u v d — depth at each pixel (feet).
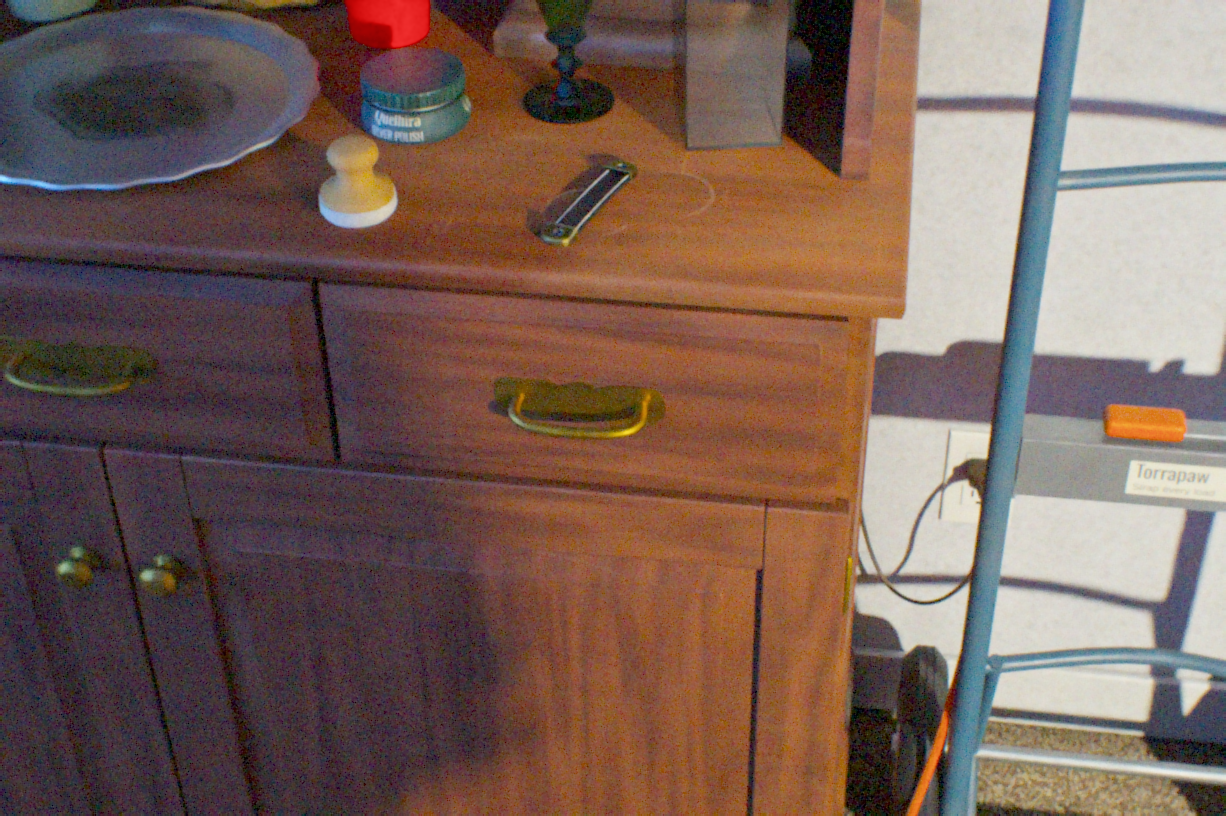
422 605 4.656
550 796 5.022
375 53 4.743
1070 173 4.481
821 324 3.967
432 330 4.115
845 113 4.164
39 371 4.362
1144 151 5.235
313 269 4.012
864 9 4.173
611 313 4.031
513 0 4.649
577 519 4.397
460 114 4.379
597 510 4.370
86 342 4.291
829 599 4.427
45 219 4.127
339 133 4.415
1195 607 6.215
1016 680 6.489
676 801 4.955
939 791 5.833
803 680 4.604
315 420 4.343
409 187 4.210
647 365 4.082
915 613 6.425
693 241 4.009
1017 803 6.341
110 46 4.779
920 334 5.724
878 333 5.746
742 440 4.168
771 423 4.127
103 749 5.231
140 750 5.167
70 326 4.269
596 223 4.074
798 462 4.182
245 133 4.402
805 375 4.033
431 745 4.971
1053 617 6.339
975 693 5.499
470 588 4.594
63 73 4.663
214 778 5.191
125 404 4.388
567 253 3.980
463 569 4.566
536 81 4.607
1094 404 5.782
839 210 4.100
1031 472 5.083
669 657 4.632
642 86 4.576
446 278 3.972
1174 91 5.112
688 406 4.134
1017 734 6.599
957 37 5.114
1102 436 5.024
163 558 4.677
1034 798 6.381
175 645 4.882
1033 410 5.832
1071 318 5.606
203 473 4.493
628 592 4.519
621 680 4.708
